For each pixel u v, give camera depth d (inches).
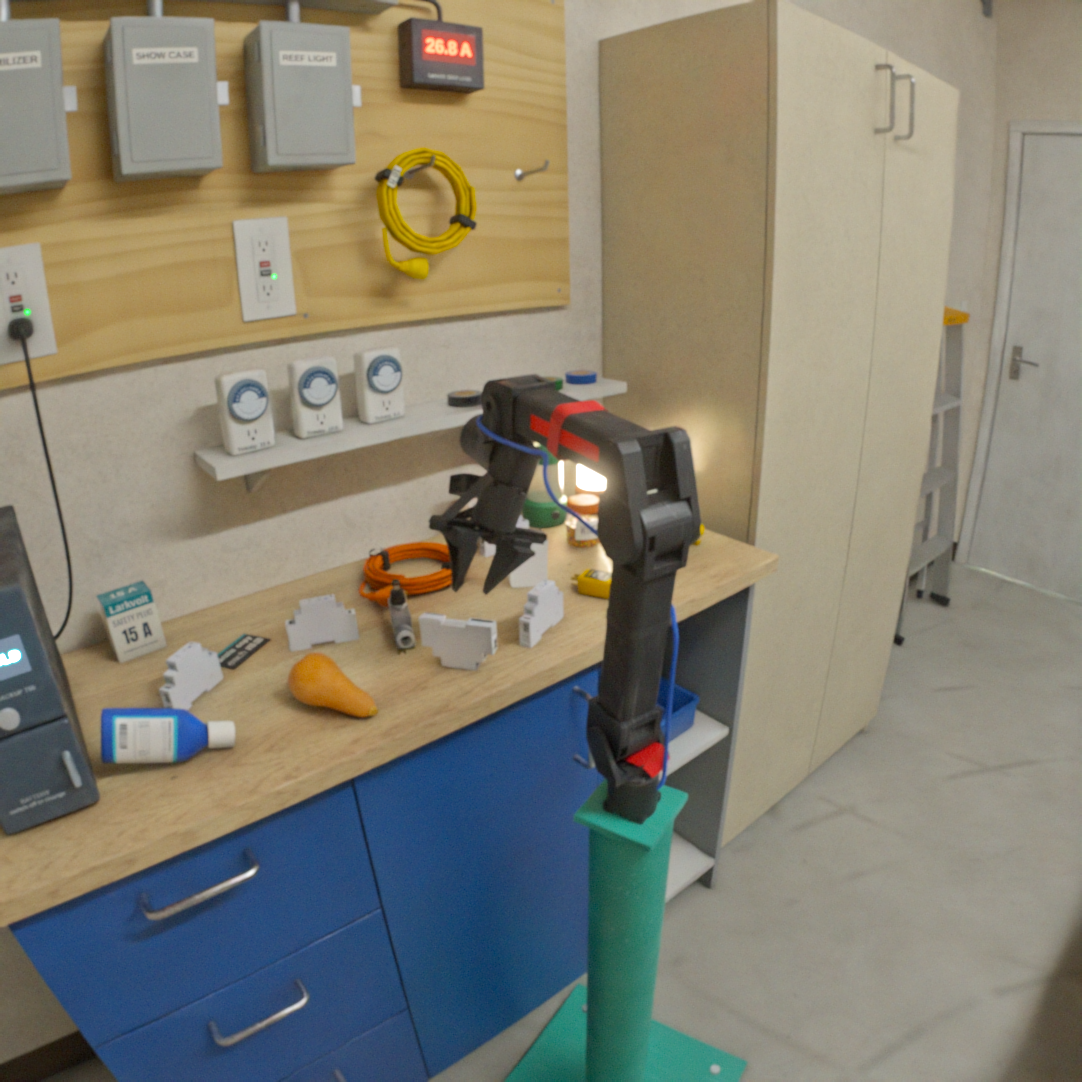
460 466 54.44
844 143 46.81
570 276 55.63
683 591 45.35
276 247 39.83
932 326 64.10
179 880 28.12
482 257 49.29
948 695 91.43
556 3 45.95
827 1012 51.54
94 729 32.35
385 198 40.88
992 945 55.15
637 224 53.02
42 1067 43.38
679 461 26.62
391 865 36.09
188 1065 30.83
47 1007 42.98
